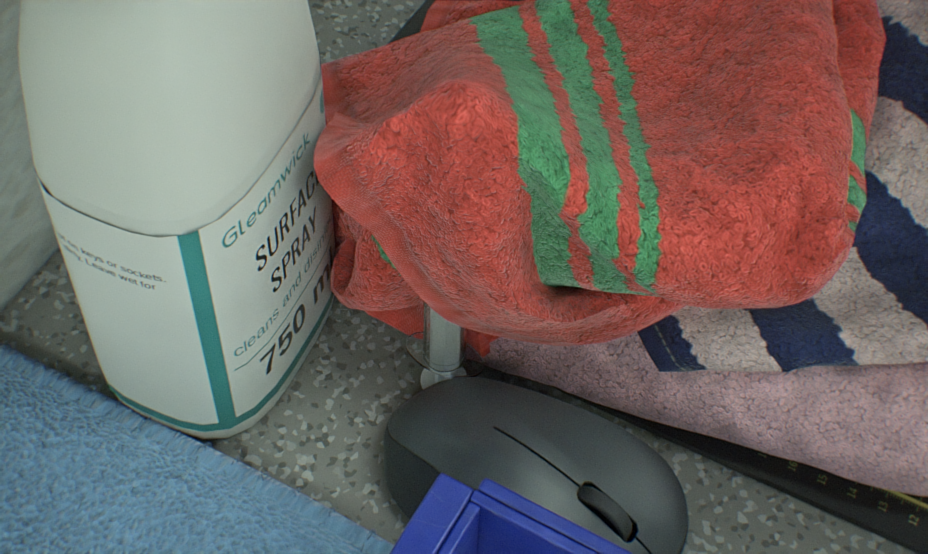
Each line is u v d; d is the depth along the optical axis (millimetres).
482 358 468
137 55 328
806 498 447
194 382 422
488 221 376
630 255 374
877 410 421
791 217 381
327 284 464
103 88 334
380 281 432
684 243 375
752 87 413
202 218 365
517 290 397
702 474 454
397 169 376
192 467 440
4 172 458
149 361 419
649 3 467
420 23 547
